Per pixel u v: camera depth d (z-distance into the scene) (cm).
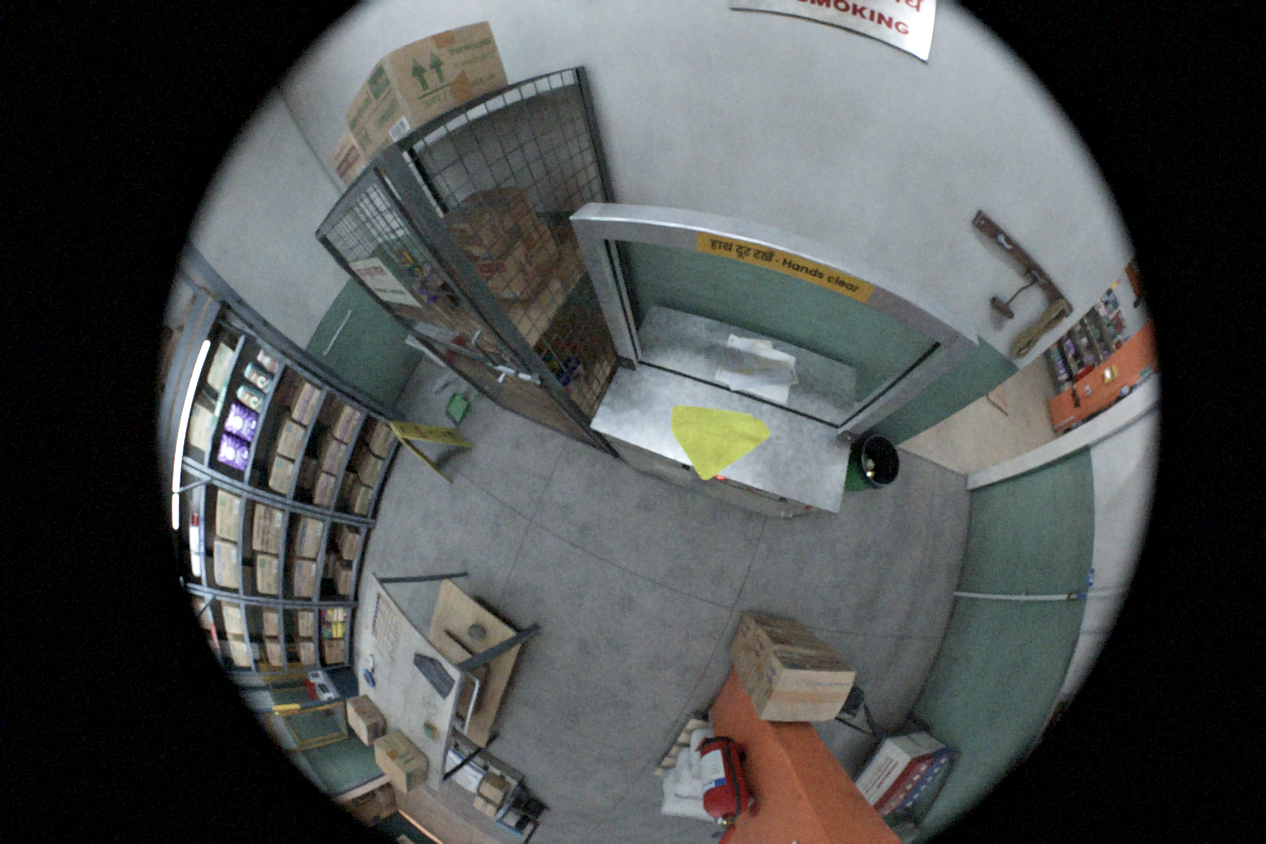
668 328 112.0
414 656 61.4
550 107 48.0
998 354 51.2
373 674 52.2
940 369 41.9
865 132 31.2
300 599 71.2
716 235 43.7
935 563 119.0
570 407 100.6
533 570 149.4
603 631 133.0
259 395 53.8
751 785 34.5
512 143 61.1
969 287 44.6
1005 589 60.3
